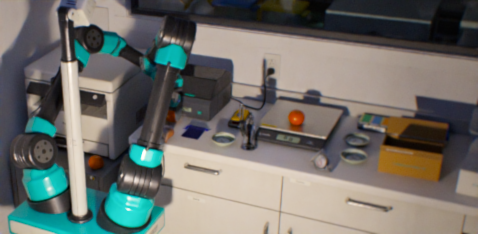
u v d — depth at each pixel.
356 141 2.851
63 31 2.262
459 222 2.501
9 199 3.379
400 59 2.883
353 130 2.952
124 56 2.888
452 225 2.517
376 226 2.656
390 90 2.965
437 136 2.667
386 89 2.971
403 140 2.712
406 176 2.623
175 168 2.976
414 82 2.906
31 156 2.562
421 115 2.920
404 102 2.959
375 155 2.766
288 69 3.137
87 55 2.729
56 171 2.611
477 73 2.768
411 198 2.520
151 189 2.399
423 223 2.565
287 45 3.081
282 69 3.150
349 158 2.738
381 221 2.639
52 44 3.450
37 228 2.569
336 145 2.849
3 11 3.073
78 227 2.533
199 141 2.930
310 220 2.777
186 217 3.056
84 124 3.161
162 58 2.349
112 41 2.809
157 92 2.370
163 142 2.936
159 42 2.353
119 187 2.408
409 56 2.861
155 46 2.579
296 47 3.066
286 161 2.757
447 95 2.867
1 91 3.167
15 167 3.277
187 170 2.952
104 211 2.517
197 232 3.062
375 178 2.621
